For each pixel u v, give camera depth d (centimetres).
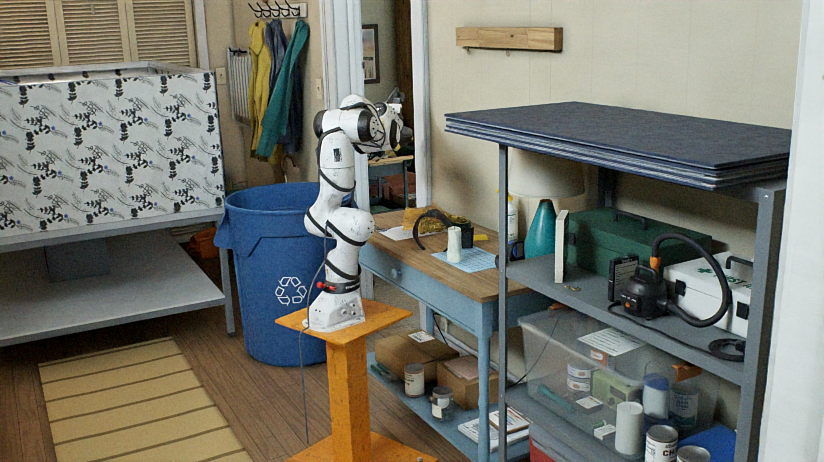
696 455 180.1
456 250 261.5
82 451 302.8
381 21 619.8
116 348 399.2
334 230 258.8
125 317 384.9
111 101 357.8
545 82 263.8
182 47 555.7
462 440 267.9
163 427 320.6
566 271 218.0
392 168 470.9
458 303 245.6
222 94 572.2
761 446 88.3
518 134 195.1
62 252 433.0
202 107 378.1
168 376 366.5
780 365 82.5
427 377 310.0
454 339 344.8
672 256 198.4
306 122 466.1
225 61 567.9
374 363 329.5
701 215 213.3
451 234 260.3
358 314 268.3
